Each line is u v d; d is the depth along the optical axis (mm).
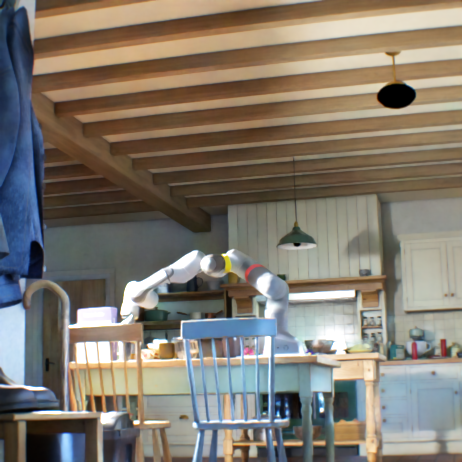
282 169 7811
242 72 5690
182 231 10023
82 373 4390
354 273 8977
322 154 7610
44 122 6015
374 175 8098
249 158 7370
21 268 2098
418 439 8363
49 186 8382
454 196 9243
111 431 3274
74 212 9409
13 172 2162
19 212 2132
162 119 6477
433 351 9034
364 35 5109
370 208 9059
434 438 8325
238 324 3823
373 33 5092
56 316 10241
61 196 8910
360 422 6984
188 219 9262
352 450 8535
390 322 9209
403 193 9079
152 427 4040
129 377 4327
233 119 6338
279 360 4113
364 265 8965
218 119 6360
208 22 4810
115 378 4345
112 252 10202
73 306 10207
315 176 8245
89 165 7121
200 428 3886
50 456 2162
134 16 4822
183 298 9852
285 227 9260
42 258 2235
